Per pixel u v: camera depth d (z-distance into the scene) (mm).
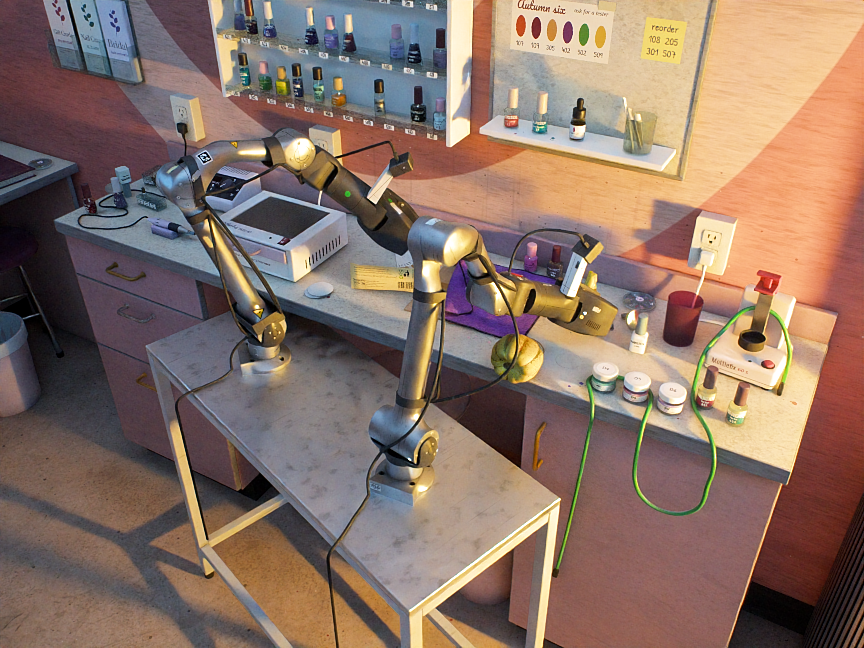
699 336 1658
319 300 1770
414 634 1258
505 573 2064
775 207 1571
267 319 1616
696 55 1491
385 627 2080
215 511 2402
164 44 2171
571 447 1582
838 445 1761
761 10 1414
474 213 1936
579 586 1780
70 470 2544
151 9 2132
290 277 1822
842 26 1367
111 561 2255
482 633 2065
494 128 1688
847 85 1406
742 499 1437
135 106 2353
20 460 2581
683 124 1565
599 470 1575
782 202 1560
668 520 1550
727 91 1508
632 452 1510
